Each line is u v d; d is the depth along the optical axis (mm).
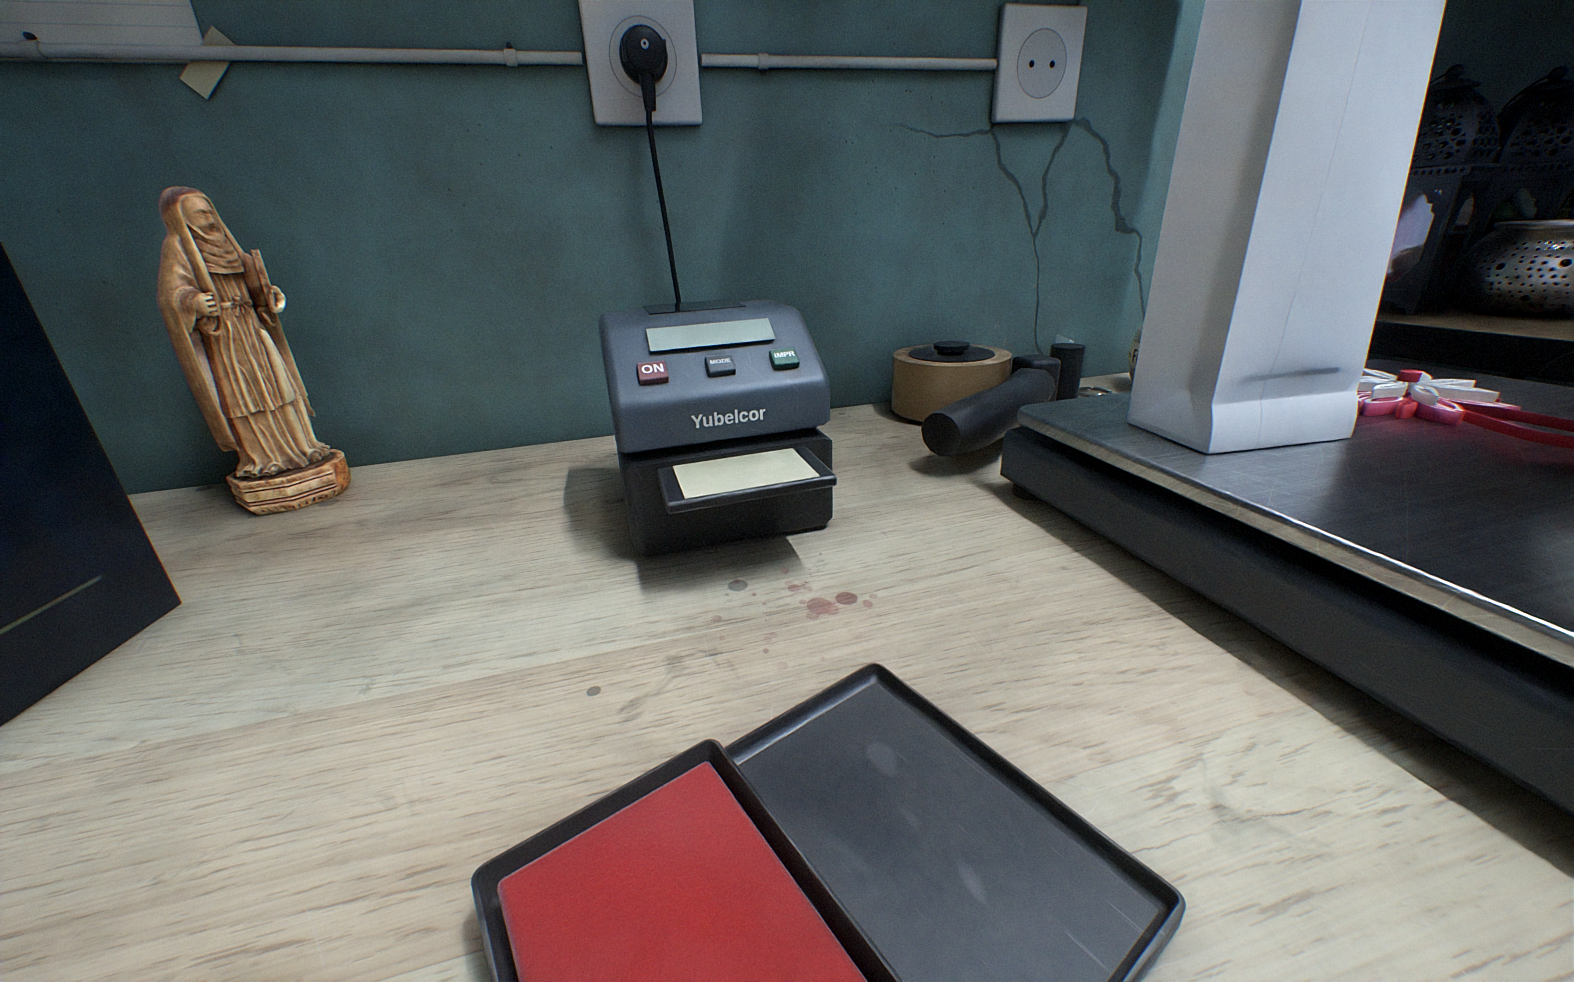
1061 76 522
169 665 257
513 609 284
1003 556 308
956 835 165
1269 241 247
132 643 274
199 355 370
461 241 458
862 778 184
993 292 589
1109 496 292
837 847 163
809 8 463
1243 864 157
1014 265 585
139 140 391
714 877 146
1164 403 301
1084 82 539
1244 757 188
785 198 508
